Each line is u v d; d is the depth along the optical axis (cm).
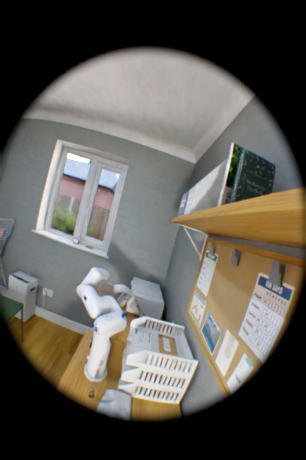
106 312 75.0
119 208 175.3
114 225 176.2
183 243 144.4
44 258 176.3
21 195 171.3
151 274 180.4
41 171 170.4
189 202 64.7
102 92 116.7
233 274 58.8
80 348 80.0
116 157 176.8
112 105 131.3
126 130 165.8
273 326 33.8
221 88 80.6
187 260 121.5
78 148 182.1
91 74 97.4
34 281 164.7
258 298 42.7
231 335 49.3
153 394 62.3
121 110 135.5
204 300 76.4
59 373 119.7
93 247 194.0
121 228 176.6
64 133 168.6
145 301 131.5
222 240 76.3
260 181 41.4
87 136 169.7
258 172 41.3
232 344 47.4
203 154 148.8
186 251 129.6
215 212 37.0
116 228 176.4
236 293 53.8
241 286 52.2
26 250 175.2
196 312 81.2
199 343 70.6
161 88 98.1
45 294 175.7
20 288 151.9
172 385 62.7
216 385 48.1
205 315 71.3
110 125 164.6
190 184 174.8
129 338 86.0
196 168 164.4
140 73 89.6
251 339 40.1
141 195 175.1
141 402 60.5
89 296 75.1
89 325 182.2
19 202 171.7
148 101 114.8
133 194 174.8
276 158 47.7
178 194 176.0
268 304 38.2
